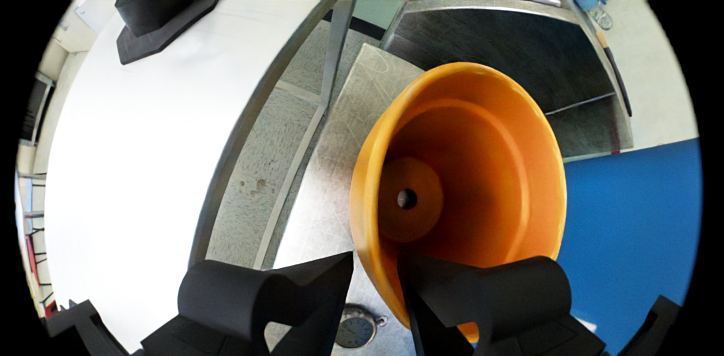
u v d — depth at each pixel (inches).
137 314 5.06
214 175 6.56
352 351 7.65
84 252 4.08
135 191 5.51
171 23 5.32
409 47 13.52
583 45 5.19
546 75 9.36
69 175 3.71
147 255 5.57
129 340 4.55
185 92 6.10
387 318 7.61
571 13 4.43
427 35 11.67
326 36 39.27
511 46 9.10
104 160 4.89
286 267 2.49
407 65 8.47
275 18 6.90
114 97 4.91
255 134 36.12
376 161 2.68
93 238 4.48
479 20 8.57
